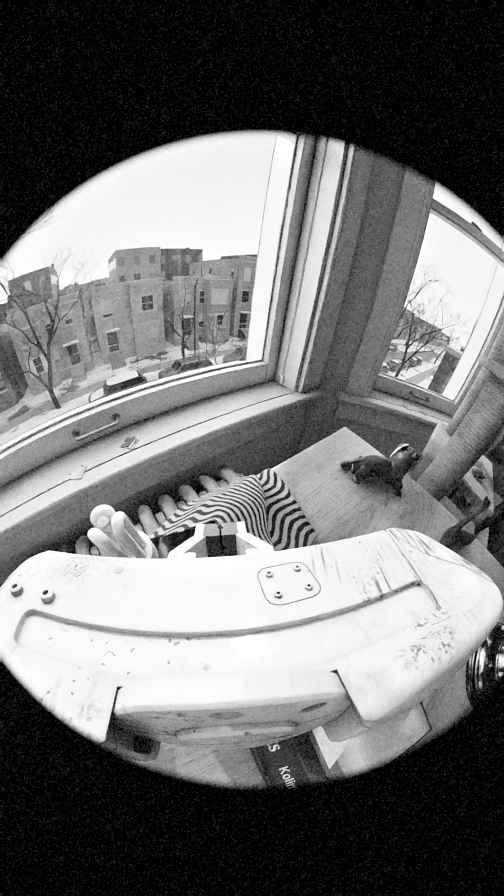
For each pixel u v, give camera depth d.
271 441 0.832
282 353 0.675
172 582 0.067
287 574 0.073
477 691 0.087
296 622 0.053
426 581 0.058
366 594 0.059
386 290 0.496
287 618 0.054
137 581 0.064
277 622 0.052
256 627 0.051
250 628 0.051
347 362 0.718
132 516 0.569
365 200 0.307
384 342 0.620
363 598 0.058
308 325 0.557
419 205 0.256
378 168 0.208
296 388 0.720
